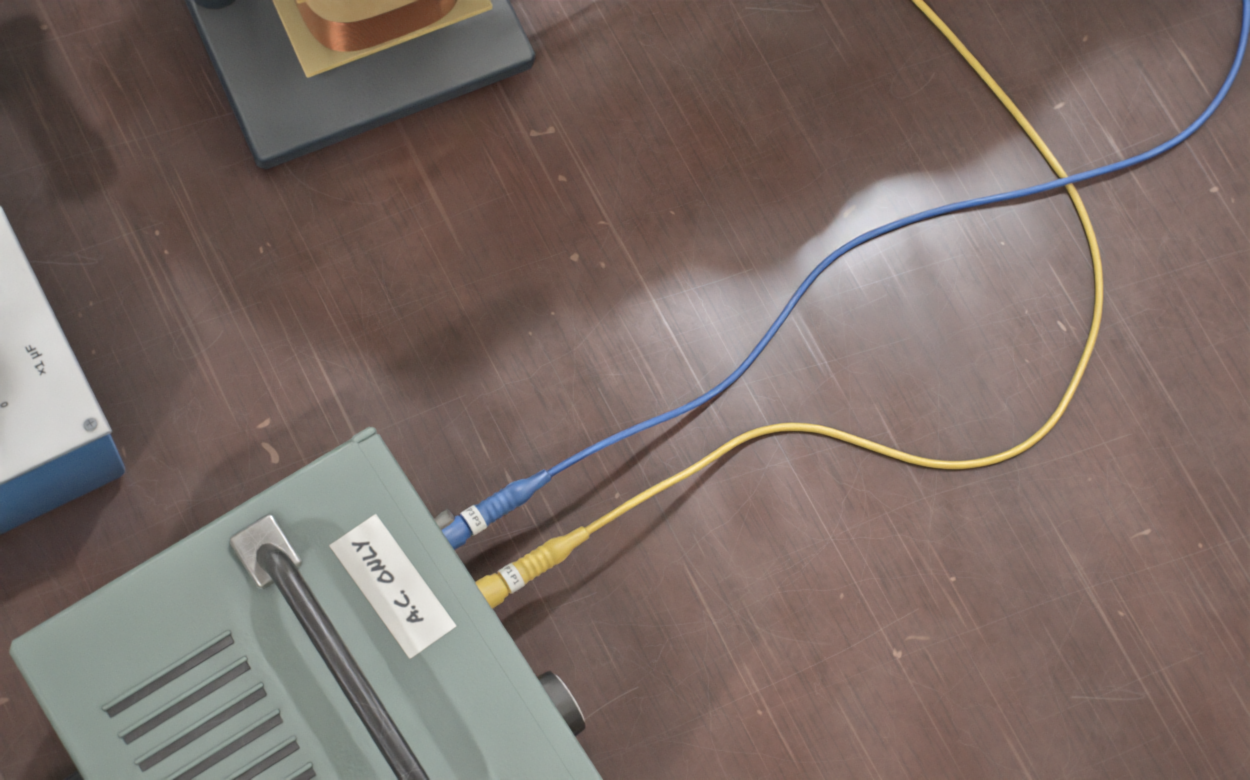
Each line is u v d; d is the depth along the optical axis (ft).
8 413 2.928
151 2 3.358
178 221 3.258
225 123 3.309
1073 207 3.370
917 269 3.322
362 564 2.715
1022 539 3.210
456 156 3.321
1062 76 3.434
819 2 3.441
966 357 3.286
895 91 3.405
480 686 2.682
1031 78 3.429
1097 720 3.140
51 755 3.019
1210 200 3.390
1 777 3.006
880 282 3.311
